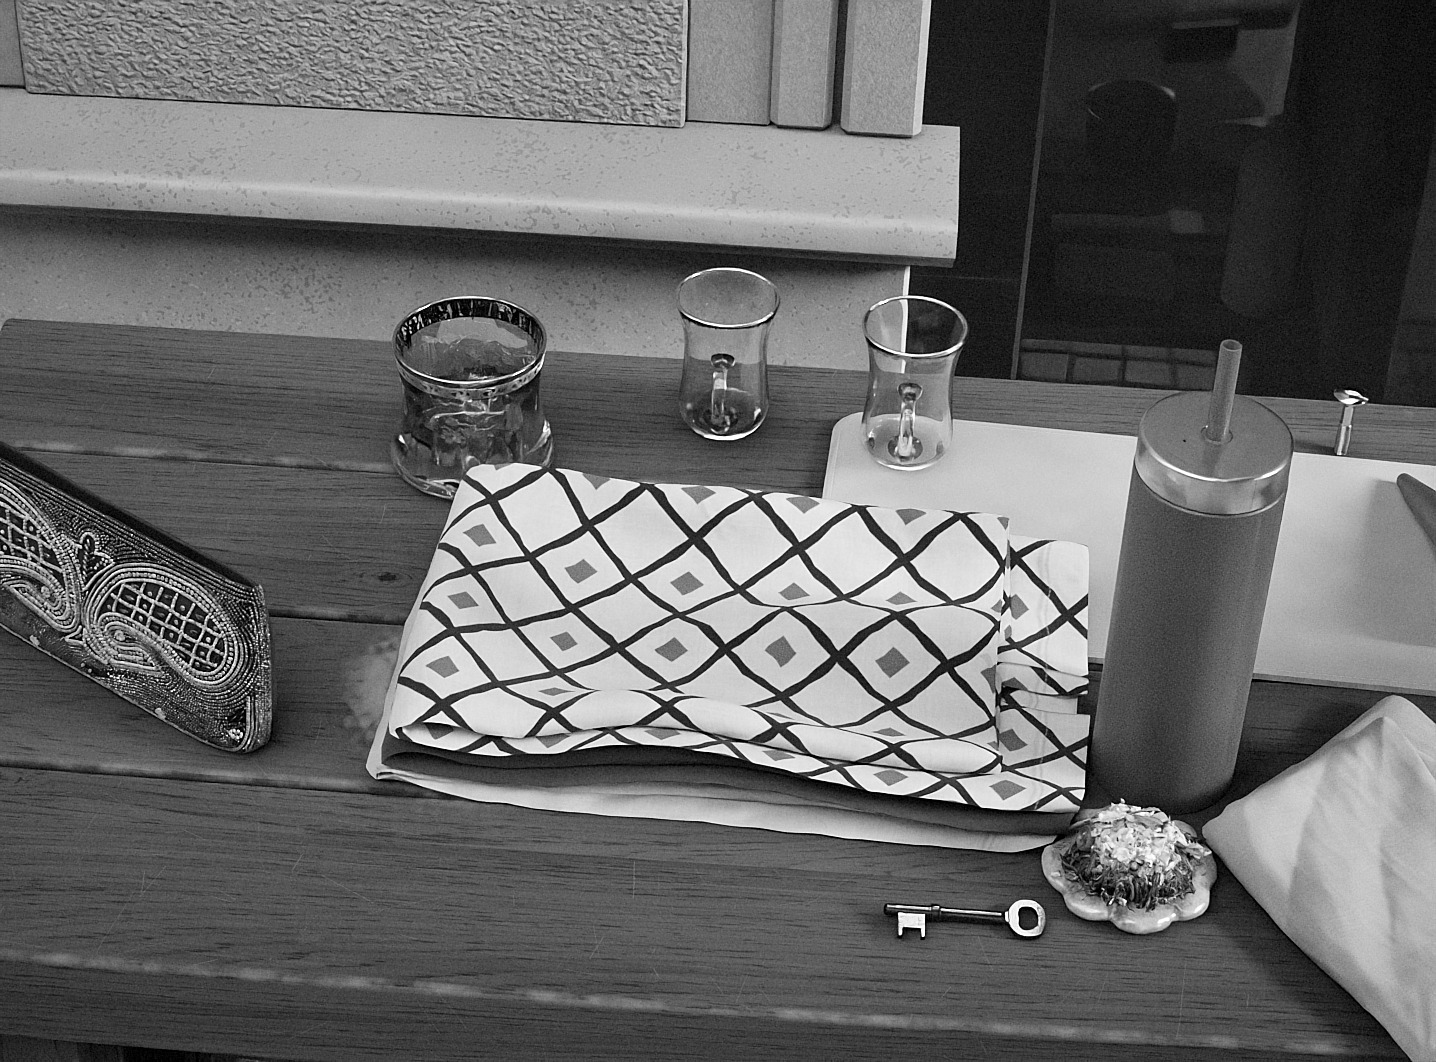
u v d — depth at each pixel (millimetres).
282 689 1473
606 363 1710
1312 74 3400
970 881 1379
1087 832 1367
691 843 1394
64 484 1434
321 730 1449
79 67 1729
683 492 1514
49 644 1475
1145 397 1700
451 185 1692
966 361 2088
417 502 1599
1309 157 3246
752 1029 1316
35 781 1412
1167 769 1399
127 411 1658
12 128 1724
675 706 1391
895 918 1358
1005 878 1381
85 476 1608
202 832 1388
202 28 1708
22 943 1326
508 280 1772
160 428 1646
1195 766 1399
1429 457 1662
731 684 1446
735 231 1686
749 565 1511
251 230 1762
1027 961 1338
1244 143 3265
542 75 1713
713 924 1351
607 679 1445
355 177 1695
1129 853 1350
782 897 1367
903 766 1392
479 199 1688
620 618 1485
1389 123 3314
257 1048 1348
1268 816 1379
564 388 1689
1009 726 1444
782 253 1718
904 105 1712
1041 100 1952
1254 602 1346
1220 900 1373
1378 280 3047
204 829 1390
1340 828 1384
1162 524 1317
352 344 1718
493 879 1370
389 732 1414
